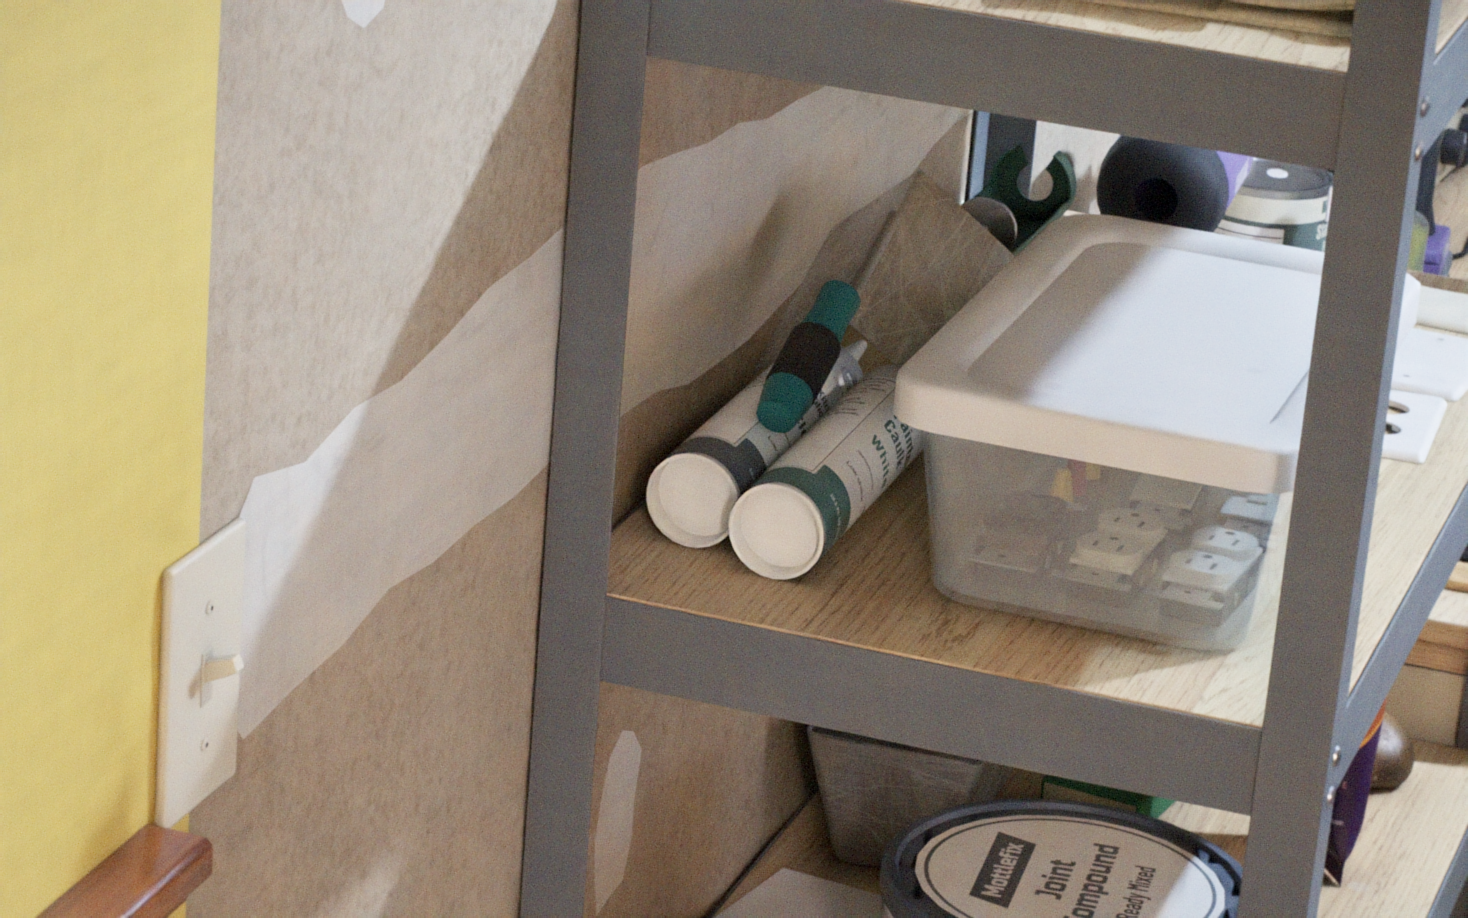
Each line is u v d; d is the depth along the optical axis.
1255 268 2.335
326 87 1.754
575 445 2.098
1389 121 1.913
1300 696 2.012
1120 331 2.210
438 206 1.901
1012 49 1.964
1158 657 2.099
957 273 2.368
